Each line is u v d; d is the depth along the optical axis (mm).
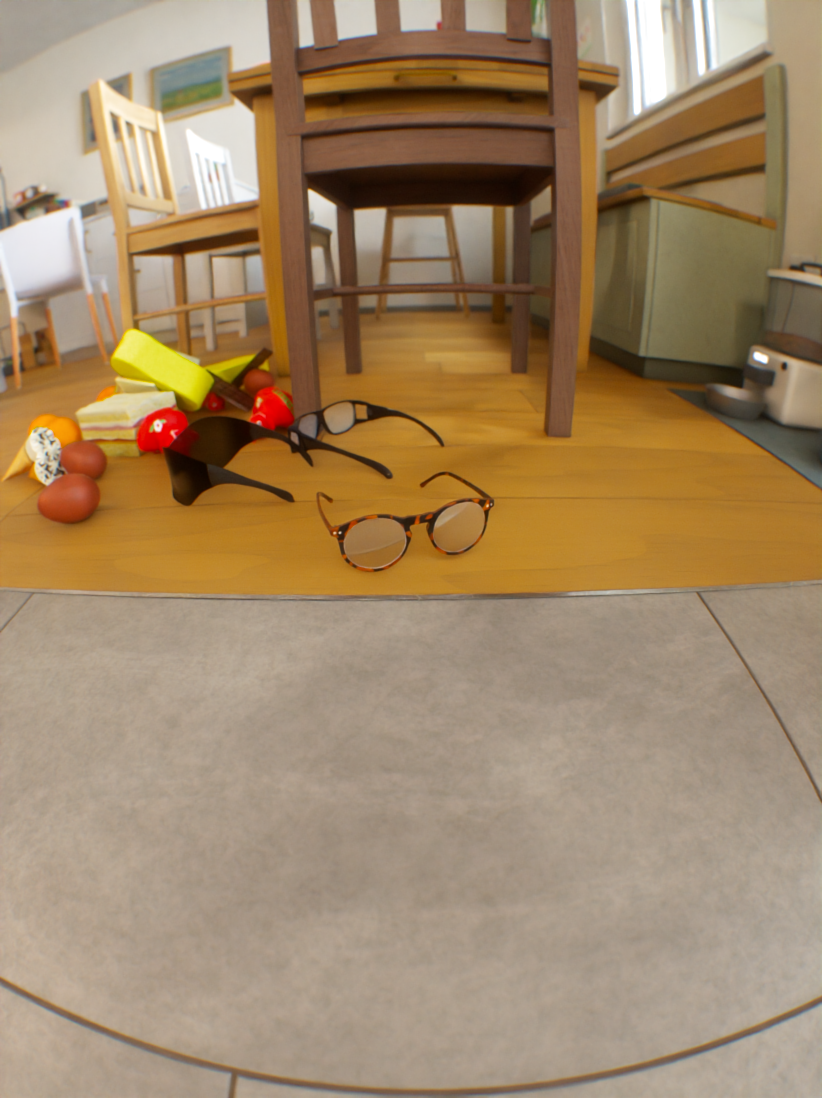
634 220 848
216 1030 114
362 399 839
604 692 260
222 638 315
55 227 1467
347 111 742
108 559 409
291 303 578
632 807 195
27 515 510
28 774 208
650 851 173
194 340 2195
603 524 428
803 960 105
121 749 232
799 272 588
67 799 199
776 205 707
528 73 632
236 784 218
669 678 263
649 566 366
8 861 160
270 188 829
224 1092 91
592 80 621
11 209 1991
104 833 186
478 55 379
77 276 1678
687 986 115
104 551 422
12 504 546
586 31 1321
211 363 1394
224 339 2031
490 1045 111
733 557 370
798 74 466
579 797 204
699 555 376
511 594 345
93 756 226
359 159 488
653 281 860
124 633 319
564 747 231
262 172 807
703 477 519
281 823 200
